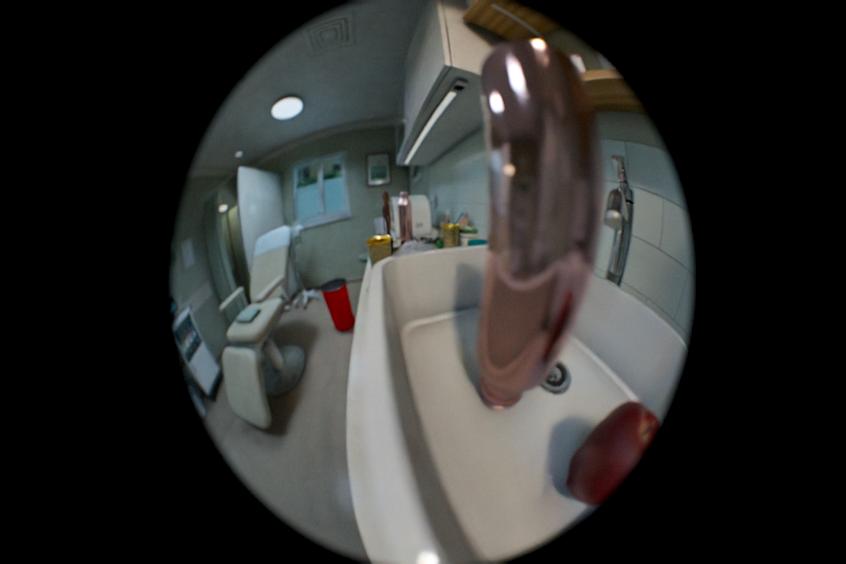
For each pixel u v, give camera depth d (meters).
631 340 0.079
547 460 0.061
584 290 0.054
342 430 0.669
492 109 0.051
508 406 0.116
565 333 0.064
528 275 0.063
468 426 0.115
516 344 0.077
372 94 1.073
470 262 0.262
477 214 0.749
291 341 1.295
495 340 0.089
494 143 0.060
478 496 0.053
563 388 0.121
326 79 0.550
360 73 0.665
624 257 0.122
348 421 0.128
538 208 0.052
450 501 0.051
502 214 0.068
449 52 0.162
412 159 1.088
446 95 0.313
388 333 0.110
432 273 0.247
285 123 0.826
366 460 0.092
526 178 0.051
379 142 1.941
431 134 0.647
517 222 0.061
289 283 1.978
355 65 0.531
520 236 0.062
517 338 0.075
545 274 0.058
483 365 0.104
